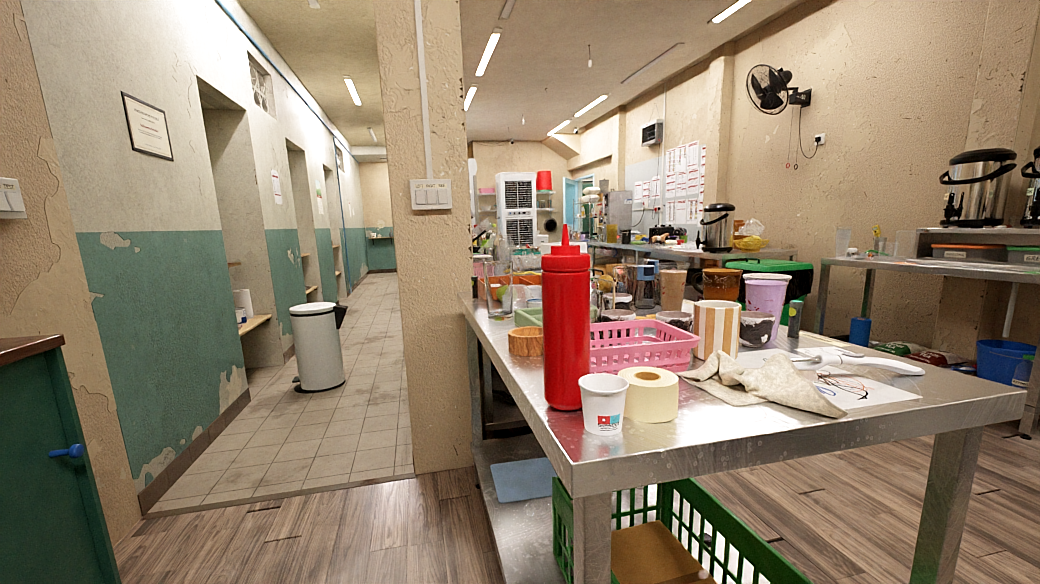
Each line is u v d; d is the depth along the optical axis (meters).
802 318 3.870
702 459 0.508
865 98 3.195
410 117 1.666
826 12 3.434
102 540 1.130
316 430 2.428
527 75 4.861
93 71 1.658
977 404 0.593
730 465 0.518
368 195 10.351
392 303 6.400
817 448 0.544
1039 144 2.334
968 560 1.369
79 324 1.492
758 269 3.184
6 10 1.310
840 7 3.323
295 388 3.067
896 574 1.327
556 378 0.586
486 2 3.225
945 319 2.716
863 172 3.251
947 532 0.671
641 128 6.263
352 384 3.125
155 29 2.105
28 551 0.944
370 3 3.368
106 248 1.652
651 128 5.895
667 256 5.861
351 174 8.816
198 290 2.317
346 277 7.175
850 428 0.550
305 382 2.993
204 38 2.629
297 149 4.886
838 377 0.684
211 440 2.319
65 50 1.527
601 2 3.290
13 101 1.309
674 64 4.688
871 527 1.527
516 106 6.137
